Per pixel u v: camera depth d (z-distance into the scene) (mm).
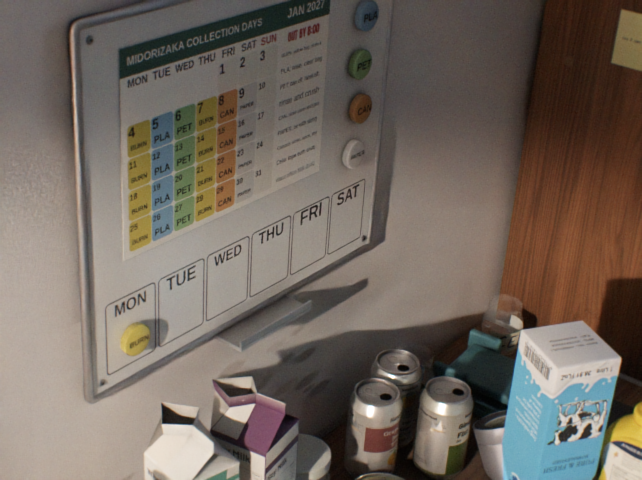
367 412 1378
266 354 1357
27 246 995
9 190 957
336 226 1365
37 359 1053
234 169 1170
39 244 1005
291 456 1230
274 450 1184
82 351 1089
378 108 1348
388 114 1389
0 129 928
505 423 1332
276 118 1197
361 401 1381
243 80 1133
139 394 1191
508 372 1592
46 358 1062
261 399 1189
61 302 1052
